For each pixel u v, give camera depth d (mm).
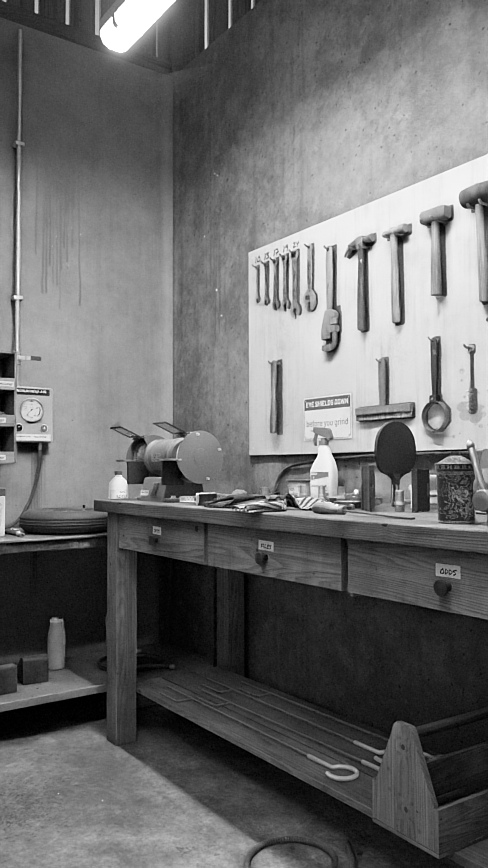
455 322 2229
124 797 2280
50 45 3364
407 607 2385
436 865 1884
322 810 2188
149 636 3541
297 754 2103
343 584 1748
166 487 2539
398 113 2466
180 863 1898
